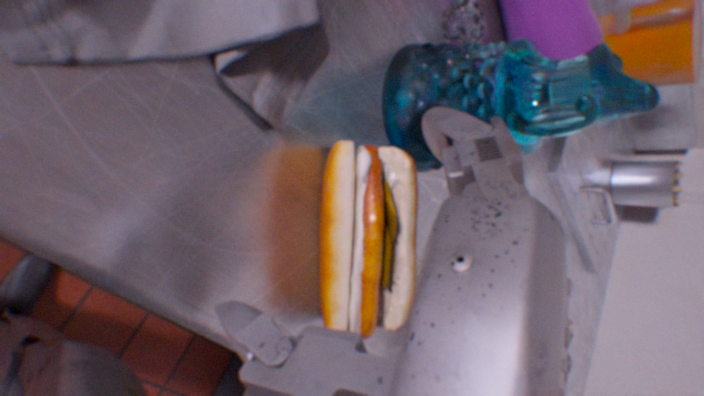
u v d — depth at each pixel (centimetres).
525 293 9.9
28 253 85.3
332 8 23.8
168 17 17.0
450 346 9.8
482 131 16.9
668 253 74.9
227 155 19.5
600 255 65.1
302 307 23.3
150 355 104.2
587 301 65.3
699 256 71.9
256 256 20.9
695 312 67.5
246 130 20.2
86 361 45.3
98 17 15.2
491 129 17.6
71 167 15.0
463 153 15.8
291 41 21.3
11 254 83.3
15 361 55.2
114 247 16.2
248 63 19.8
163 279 17.7
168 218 17.7
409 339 10.6
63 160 14.9
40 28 14.0
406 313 23.0
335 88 24.3
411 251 23.2
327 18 23.6
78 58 14.9
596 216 62.2
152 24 16.6
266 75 20.6
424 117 20.9
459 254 11.1
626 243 80.1
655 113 77.5
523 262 10.4
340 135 24.8
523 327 9.4
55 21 14.3
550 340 9.8
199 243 18.7
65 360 46.1
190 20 17.5
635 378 66.8
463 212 12.4
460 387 9.3
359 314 20.8
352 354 13.0
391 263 23.3
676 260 73.5
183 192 18.1
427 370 9.8
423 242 31.5
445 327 10.1
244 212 20.3
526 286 10.0
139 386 45.5
